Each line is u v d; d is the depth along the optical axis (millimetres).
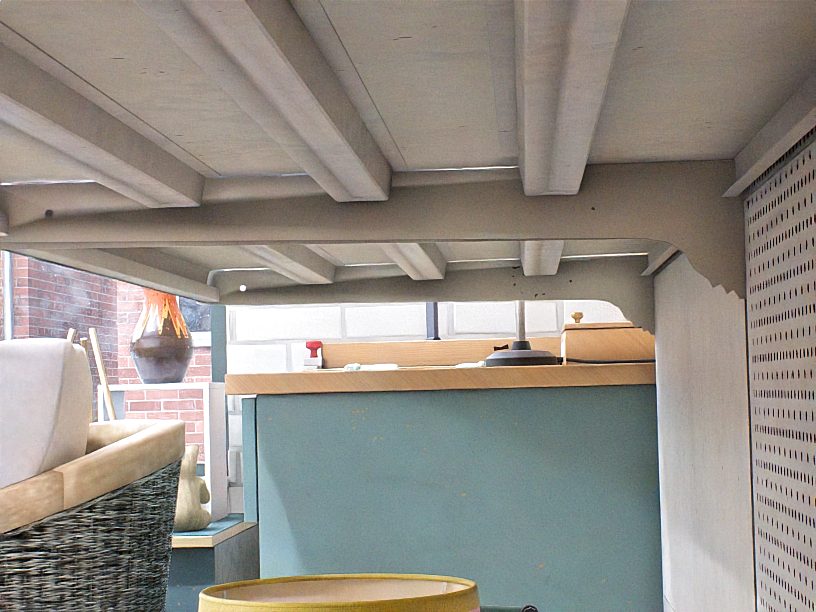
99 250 1758
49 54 919
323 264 2299
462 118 1173
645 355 2610
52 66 947
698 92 1093
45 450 2838
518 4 773
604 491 2471
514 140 1276
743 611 1495
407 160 1380
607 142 1308
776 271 1245
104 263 1777
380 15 845
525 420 2481
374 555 2485
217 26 740
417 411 2490
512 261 2429
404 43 915
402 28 877
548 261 2160
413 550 2483
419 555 2482
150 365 4121
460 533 2480
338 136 1068
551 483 2476
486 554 2477
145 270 1970
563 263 2425
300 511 2494
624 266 2420
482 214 1431
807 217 1104
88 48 906
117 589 2887
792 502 1201
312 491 2494
